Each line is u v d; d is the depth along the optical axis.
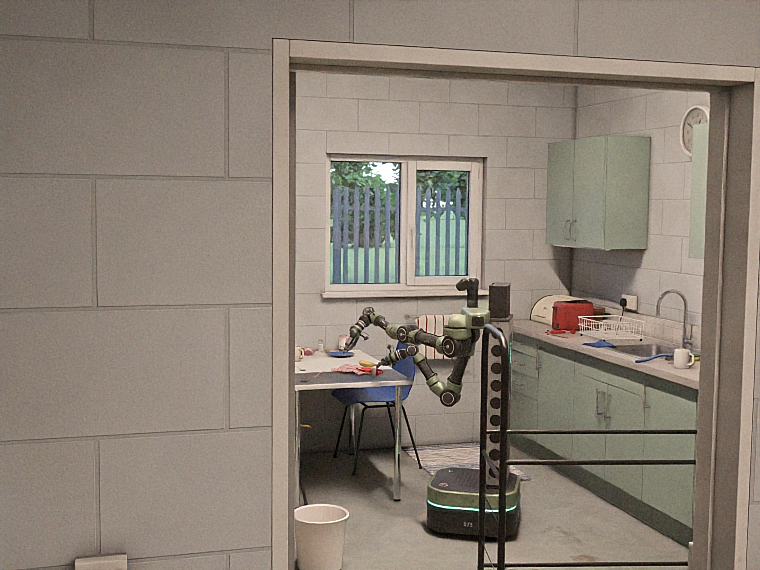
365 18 1.726
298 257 6.565
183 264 1.669
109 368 1.647
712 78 1.941
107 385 1.649
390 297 6.779
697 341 5.658
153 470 1.683
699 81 1.971
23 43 1.566
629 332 6.066
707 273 2.131
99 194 1.619
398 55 1.749
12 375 1.603
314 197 6.563
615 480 5.473
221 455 1.715
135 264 1.646
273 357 1.728
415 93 6.710
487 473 5.052
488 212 6.940
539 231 7.068
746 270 2.003
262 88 1.683
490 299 4.992
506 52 1.817
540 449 6.546
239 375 1.713
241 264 1.698
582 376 5.831
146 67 1.624
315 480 6.045
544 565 4.115
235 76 1.668
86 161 1.609
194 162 1.660
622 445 5.395
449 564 4.664
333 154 6.654
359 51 1.728
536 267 7.085
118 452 1.663
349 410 6.637
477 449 6.830
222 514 1.724
